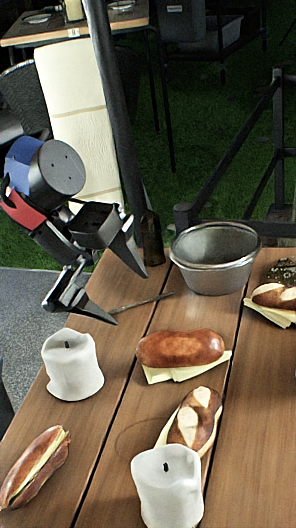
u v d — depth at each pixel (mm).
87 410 840
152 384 865
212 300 1003
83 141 2476
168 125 3159
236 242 1056
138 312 1001
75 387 841
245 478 721
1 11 5977
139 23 2822
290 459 735
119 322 986
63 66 2310
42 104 2460
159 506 644
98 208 701
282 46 5121
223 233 1059
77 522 701
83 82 2352
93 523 698
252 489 708
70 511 714
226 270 961
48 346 840
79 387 843
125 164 1615
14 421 840
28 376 2150
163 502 635
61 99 2372
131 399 846
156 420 810
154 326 967
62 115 2405
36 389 886
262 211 2894
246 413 801
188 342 854
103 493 729
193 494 648
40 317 2419
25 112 2511
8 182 687
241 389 836
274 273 1042
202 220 1589
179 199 3085
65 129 2436
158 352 854
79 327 989
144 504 663
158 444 758
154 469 654
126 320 988
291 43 5144
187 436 724
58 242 744
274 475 719
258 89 4244
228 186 3129
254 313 963
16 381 2137
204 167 3363
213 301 1000
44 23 3026
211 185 1782
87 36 2874
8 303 2526
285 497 694
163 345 854
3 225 3104
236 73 4632
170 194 3152
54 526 700
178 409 780
